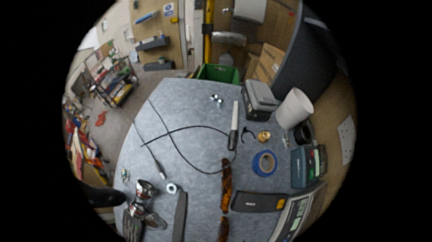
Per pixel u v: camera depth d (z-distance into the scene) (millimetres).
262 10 236
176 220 85
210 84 297
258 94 183
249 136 199
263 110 186
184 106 240
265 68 484
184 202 113
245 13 311
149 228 53
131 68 1362
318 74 118
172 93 268
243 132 203
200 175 151
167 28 549
